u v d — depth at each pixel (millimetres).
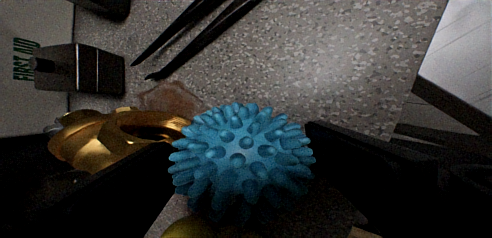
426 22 70
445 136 263
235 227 104
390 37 74
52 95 160
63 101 170
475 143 221
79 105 169
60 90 117
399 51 74
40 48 122
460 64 161
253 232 92
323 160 53
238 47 101
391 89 76
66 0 137
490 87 155
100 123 92
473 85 159
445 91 167
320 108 87
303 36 87
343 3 80
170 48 121
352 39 80
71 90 111
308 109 89
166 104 125
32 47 140
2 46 126
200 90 114
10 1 123
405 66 73
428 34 70
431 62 169
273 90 95
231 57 103
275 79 94
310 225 93
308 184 92
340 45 82
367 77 79
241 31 100
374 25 76
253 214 106
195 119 61
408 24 72
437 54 167
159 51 125
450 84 165
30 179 153
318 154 56
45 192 211
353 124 82
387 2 74
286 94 93
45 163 157
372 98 78
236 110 64
